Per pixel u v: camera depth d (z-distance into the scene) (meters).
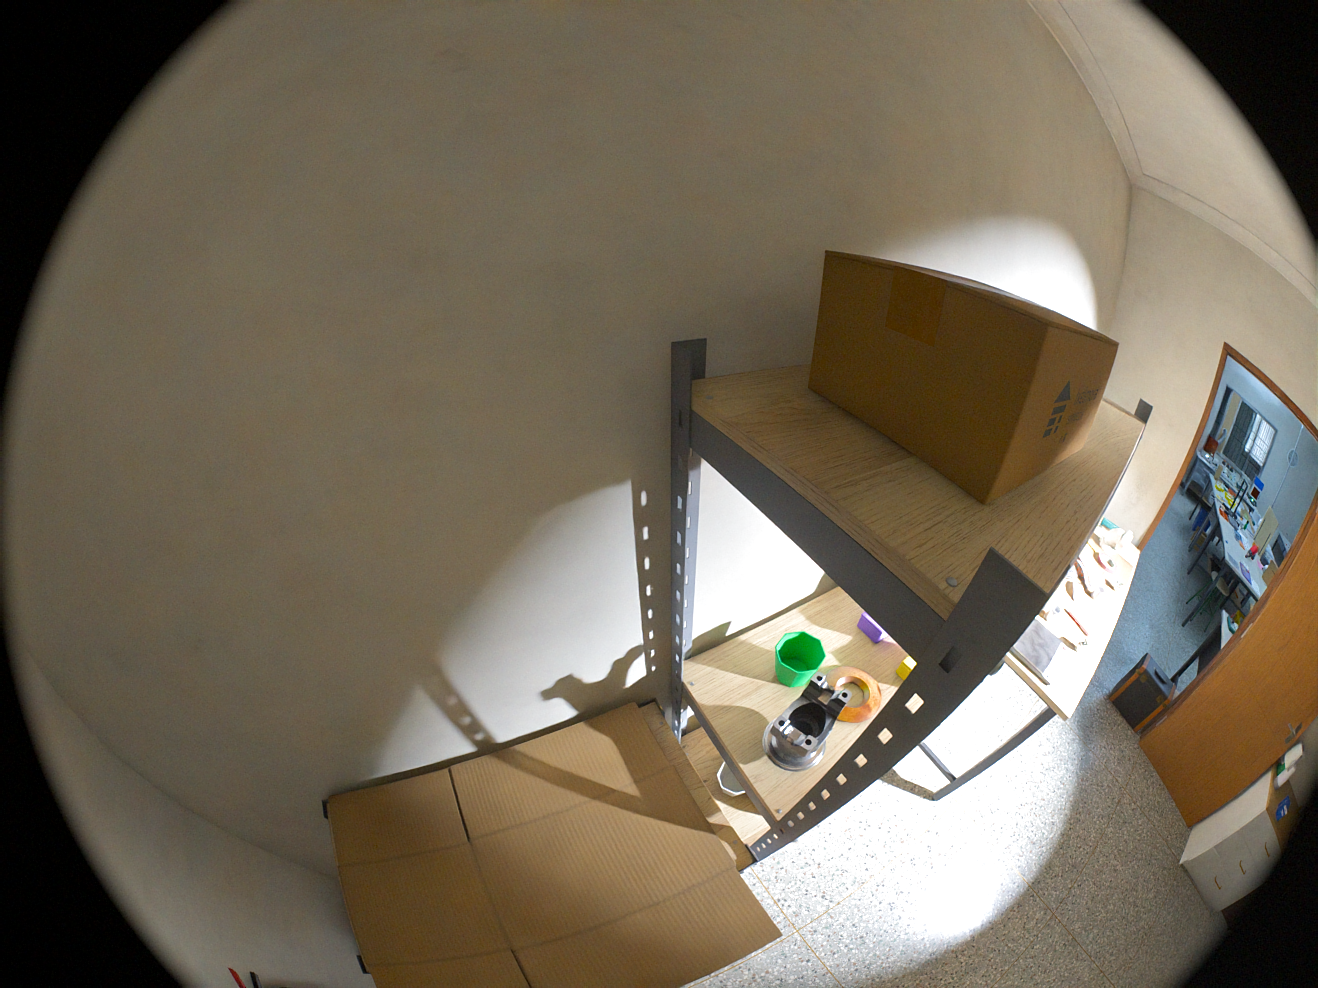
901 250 0.443
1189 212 0.495
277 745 0.383
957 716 1.712
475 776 0.562
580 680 0.622
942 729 1.669
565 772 0.588
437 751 0.561
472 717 0.553
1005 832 1.183
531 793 0.553
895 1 0.191
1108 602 1.104
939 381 0.262
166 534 0.196
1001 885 0.983
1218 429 2.843
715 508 0.546
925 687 0.214
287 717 0.375
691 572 0.576
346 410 0.270
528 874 0.446
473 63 0.158
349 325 0.237
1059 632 1.033
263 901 0.339
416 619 0.414
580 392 0.373
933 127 0.338
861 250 0.418
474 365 0.311
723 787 0.812
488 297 0.285
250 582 0.279
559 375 0.354
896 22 0.217
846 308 0.320
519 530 0.423
